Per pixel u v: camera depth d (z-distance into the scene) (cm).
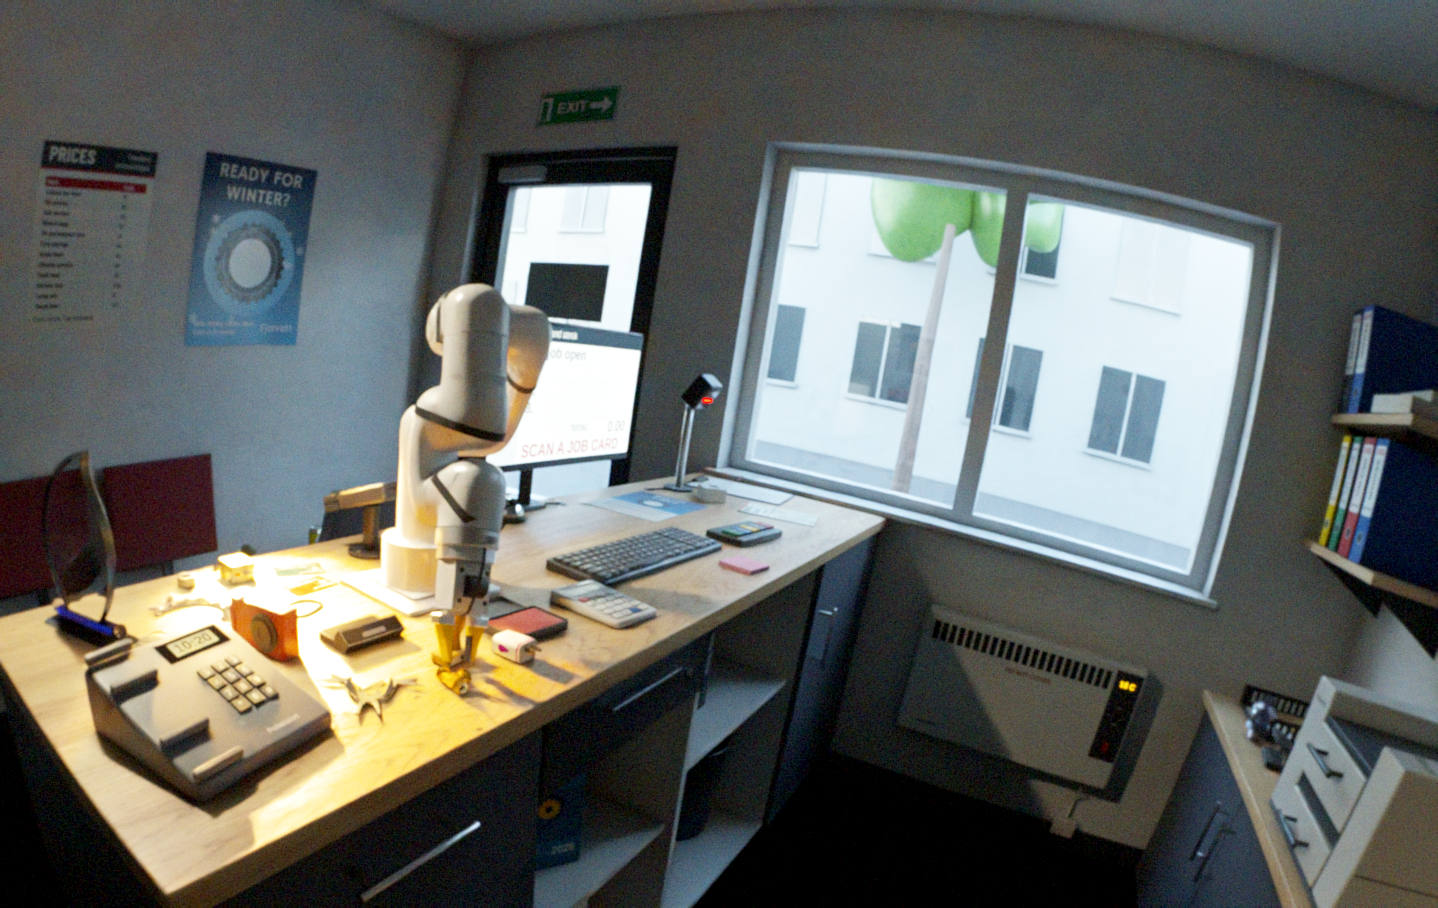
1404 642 139.5
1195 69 157.9
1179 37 155.9
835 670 230.6
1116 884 208.6
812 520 209.0
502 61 267.2
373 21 225.3
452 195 292.5
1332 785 96.3
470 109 279.5
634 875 152.4
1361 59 120.3
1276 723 153.0
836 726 260.1
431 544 108.3
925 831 232.9
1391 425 124.4
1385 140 133.6
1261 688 174.0
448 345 82.3
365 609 102.0
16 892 123.5
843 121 214.0
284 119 212.7
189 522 225.6
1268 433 175.1
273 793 58.6
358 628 89.6
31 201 143.9
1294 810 108.6
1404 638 139.9
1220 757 159.7
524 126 268.9
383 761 67.6
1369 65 120.7
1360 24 106.8
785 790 215.9
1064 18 170.9
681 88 235.9
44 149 140.7
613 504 190.7
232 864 49.0
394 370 305.4
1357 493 139.7
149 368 202.1
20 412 163.3
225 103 189.3
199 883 46.1
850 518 222.8
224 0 169.5
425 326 312.9
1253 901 109.7
